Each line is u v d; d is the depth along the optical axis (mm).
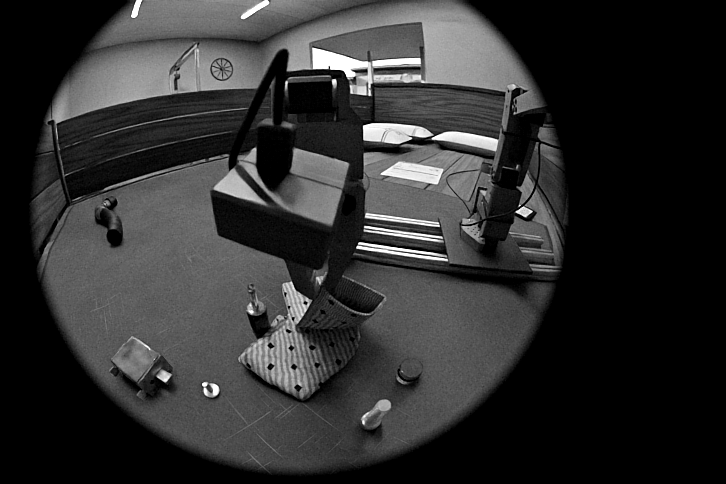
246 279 321
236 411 144
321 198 74
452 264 275
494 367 138
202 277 325
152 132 956
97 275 309
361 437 116
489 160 1103
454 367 158
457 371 153
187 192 721
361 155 141
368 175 790
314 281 184
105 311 236
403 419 124
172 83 5923
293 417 141
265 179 78
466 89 1459
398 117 2066
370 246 348
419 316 233
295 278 180
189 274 331
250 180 76
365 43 7824
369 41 7500
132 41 4390
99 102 4479
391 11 3864
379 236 383
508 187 231
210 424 128
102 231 474
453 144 1321
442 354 178
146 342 204
